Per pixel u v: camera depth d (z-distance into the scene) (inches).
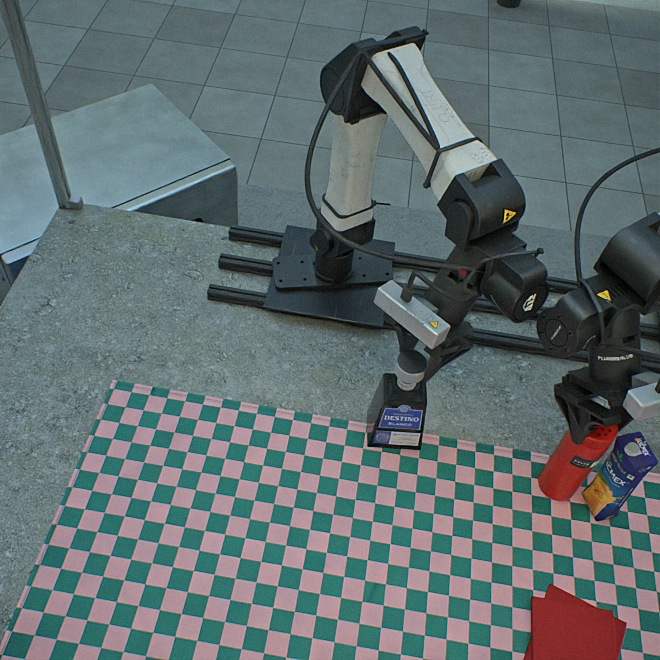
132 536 37.34
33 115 45.88
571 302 29.94
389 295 32.07
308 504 39.16
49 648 33.75
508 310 31.46
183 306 47.10
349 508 39.19
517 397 44.58
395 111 33.35
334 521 38.67
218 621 35.05
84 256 49.17
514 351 46.81
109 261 49.05
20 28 41.41
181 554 36.95
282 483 39.81
